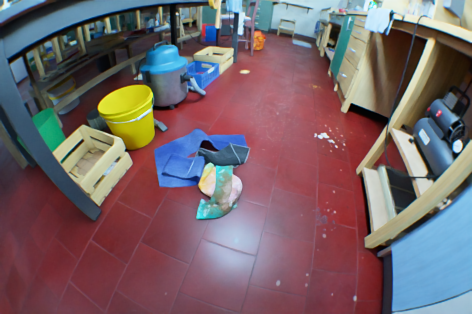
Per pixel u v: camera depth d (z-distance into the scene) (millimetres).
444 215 287
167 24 1787
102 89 1311
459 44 184
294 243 603
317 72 1909
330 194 758
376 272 512
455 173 248
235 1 1083
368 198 681
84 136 734
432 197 321
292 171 832
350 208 713
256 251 578
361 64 986
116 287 427
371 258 554
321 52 2600
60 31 560
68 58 980
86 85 1038
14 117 197
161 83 936
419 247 347
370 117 1320
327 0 2914
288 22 3643
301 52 2579
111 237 541
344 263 548
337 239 615
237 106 1171
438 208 338
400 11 583
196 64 1477
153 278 477
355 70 1043
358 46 999
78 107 1109
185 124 1003
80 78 1564
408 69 846
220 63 1455
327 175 833
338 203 728
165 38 2803
